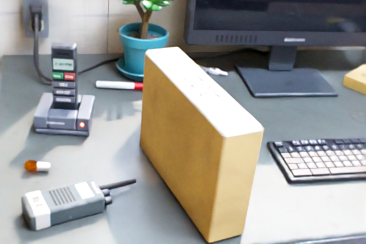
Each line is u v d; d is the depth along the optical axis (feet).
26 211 2.821
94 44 4.783
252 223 3.036
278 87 4.448
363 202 3.289
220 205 2.732
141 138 3.518
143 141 3.493
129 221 2.962
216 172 2.629
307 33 4.409
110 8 4.649
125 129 3.765
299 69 4.792
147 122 3.375
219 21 4.212
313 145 3.714
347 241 3.050
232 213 2.803
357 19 4.423
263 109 4.186
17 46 4.632
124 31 4.444
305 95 4.407
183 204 3.055
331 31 4.436
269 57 4.659
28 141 3.537
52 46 3.440
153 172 3.365
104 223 2.931
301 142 3.713
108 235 2.855
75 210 2.891
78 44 4.750
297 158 3.539
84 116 3.586
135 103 4.092
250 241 2.910
